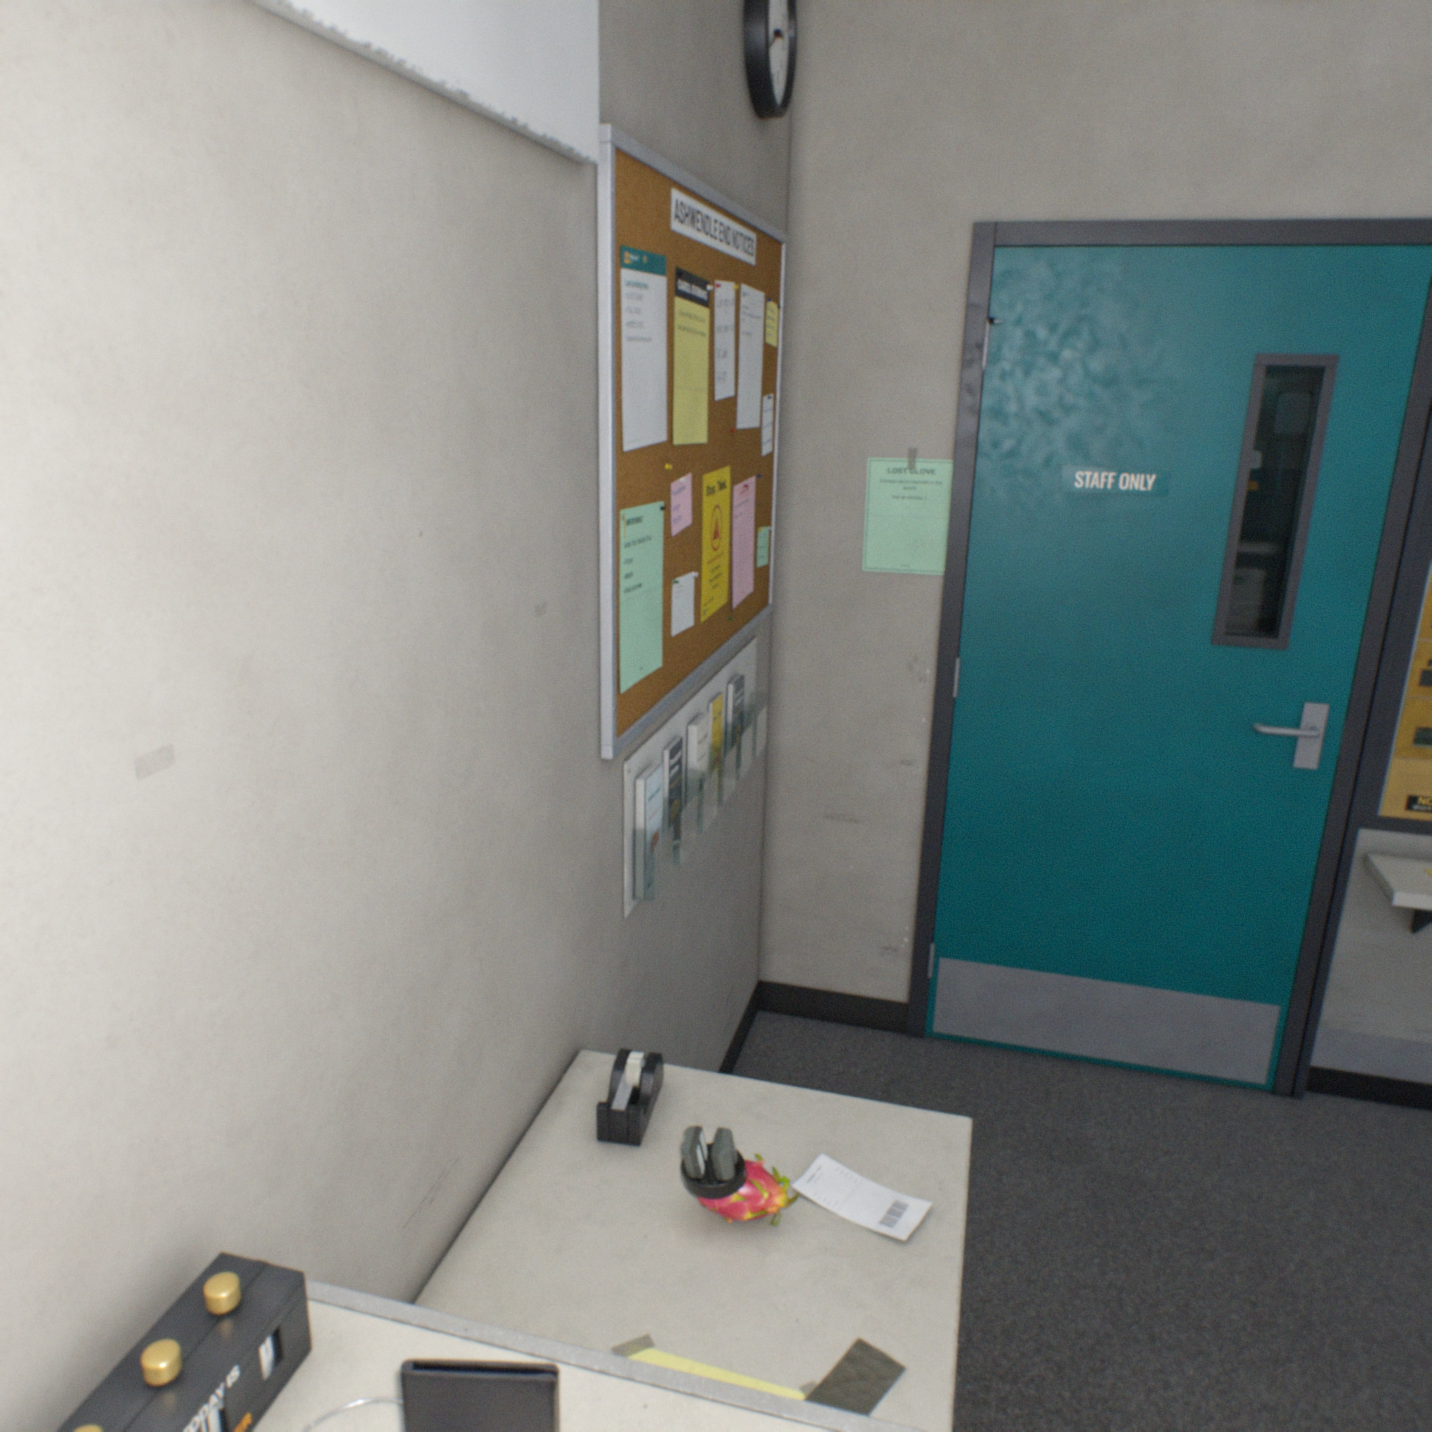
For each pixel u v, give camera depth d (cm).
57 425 68.8
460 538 121.2
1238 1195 256.4
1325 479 250.1
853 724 295.7
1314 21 228.5
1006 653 279.1
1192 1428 198.7
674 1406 85.1
